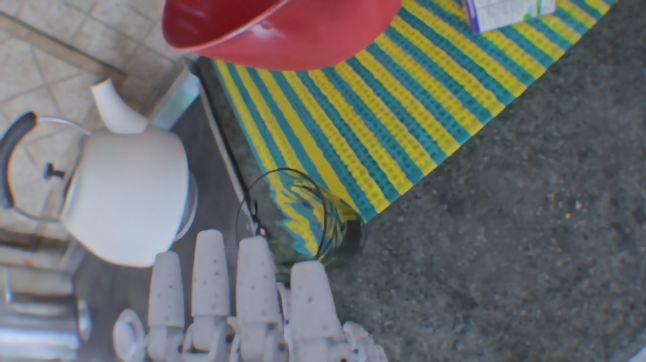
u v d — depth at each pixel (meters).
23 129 0.242
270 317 0.094
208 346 0.094
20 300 0.397
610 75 0.192
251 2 0.372
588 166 0.193
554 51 0.221
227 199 0.392
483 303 0.212
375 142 0.292
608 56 0.195
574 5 0.215
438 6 0.290
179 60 0.482
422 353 0.225
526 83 0.230
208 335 0.095
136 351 0.429
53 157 0.478
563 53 0.218
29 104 0.381
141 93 0.498
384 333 0.245
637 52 0.179
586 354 0.160
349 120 0.313
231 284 0.355
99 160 0.298
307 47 0.238
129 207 0.308
